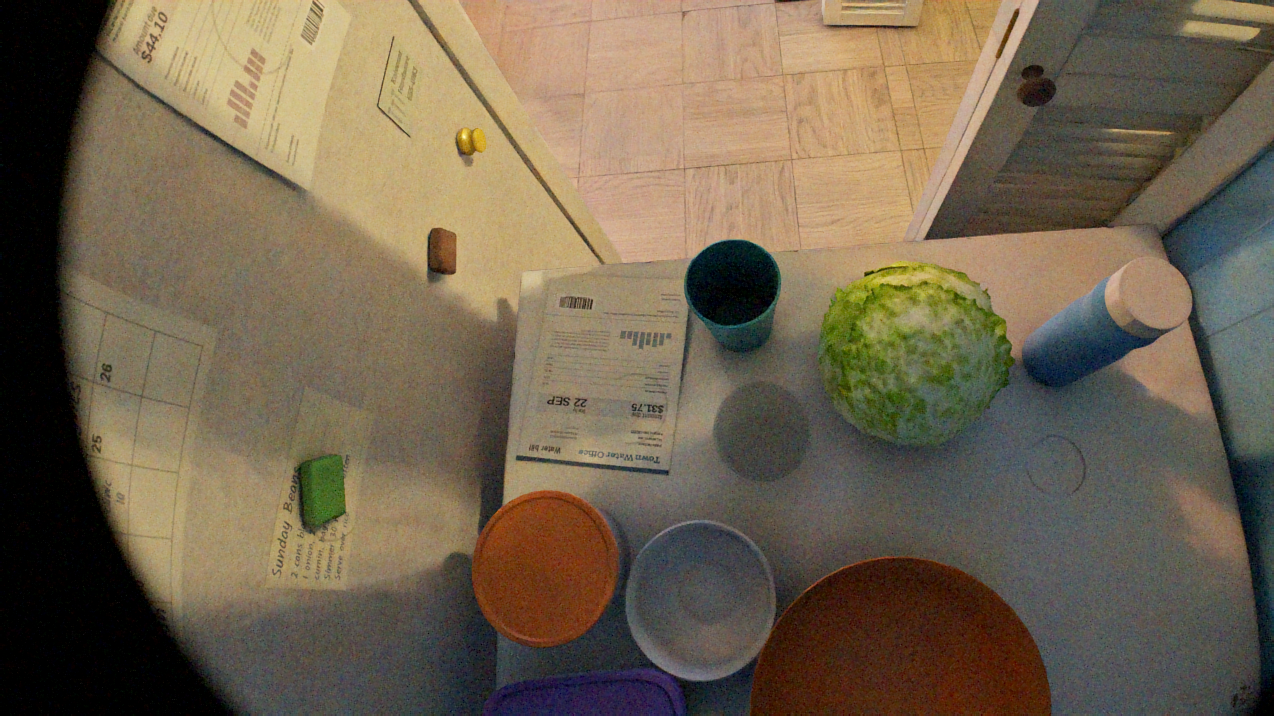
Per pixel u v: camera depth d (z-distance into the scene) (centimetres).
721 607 49.6
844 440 55.0
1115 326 41.2
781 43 182.3
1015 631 41.4
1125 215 69.1
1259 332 49.7
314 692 32.4
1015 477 52.6
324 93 39.7
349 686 35.7
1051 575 49.0
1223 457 51.4
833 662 47.3
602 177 167.7
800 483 53.8
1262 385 49.5
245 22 32.3
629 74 181.8
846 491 53.3
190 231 28.5
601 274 63.4
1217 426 52.6
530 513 46.5
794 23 185.2
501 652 49.6
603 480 55.1
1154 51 48.7
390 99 48.1
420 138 52.9
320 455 36.9
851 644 47.8
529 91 182.1
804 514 52.7
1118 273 40.8
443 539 50.7
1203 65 49.4
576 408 57.8
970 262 61.0
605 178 167.5
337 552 37.0
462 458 55.8
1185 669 44.6
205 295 29.3
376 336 44.6
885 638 47.7
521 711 41.7
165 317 26.0
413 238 50.8
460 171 60.1
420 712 42.9
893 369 44.2
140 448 23.6
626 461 55.6
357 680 36.7
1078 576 48.8
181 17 27.4
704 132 171.3
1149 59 49.7
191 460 26.6
